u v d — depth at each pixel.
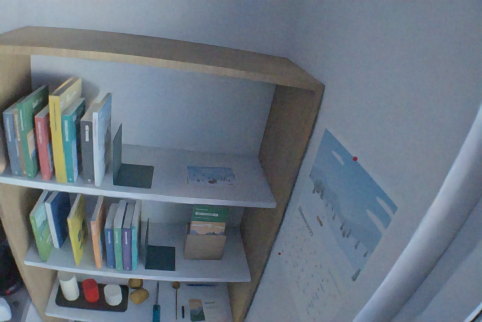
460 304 0.340
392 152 0.443
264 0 0.832
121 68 0.837
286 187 0.780
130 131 0.934
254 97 0.946
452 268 0.391
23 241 0.809
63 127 0.644
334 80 0.641
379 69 0.489
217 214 0.925
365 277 0.463
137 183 0.776
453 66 0.333
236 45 0.884
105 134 0.745
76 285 1.029
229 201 0.798
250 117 0.977
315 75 0.734
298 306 0.674
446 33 0.343
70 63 0.802
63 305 0.987
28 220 0.852
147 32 0.824
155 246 1.010
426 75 0.381
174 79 0.879
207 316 1.126
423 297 0.435
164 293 1.185
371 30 0.516
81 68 0.815
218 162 0.964
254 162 1.011
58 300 1.008
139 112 0.909
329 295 0.555
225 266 0.999
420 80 0.393
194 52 0.703
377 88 0.492
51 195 0.836
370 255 0.458
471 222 0.373
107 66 0.827
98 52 0.552
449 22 0.337
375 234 0.454
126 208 0.883
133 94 0.880
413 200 0.387
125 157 0.878
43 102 0.708
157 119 0.930
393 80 0.452
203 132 0.976
